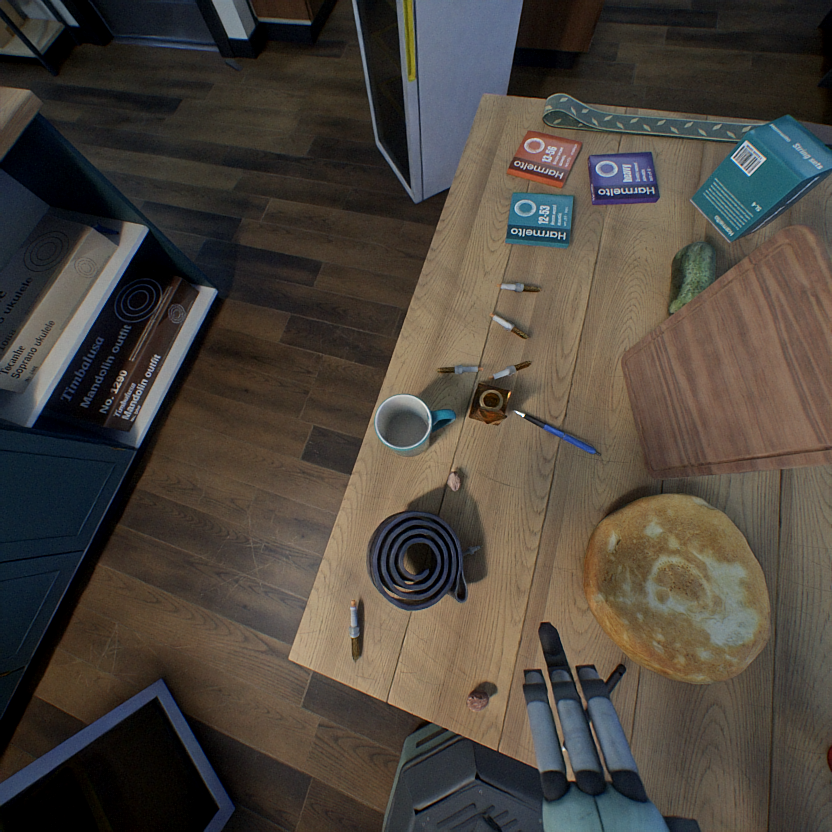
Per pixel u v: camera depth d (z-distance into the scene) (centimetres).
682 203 59.8
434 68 116.6
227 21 196.7
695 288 49.9
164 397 146.2
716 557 41.0
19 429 96.6
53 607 117.6
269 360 150.4
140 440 135.1
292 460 136.6
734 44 174.3
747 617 39.3
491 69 125.2
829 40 168.7
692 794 38.4
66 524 114.3
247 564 127.2
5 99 78.8
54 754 84.0
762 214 51.1
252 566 126.8
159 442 144.8
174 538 132.7
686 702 40.7
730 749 39.1
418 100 125.0
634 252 58.1
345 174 176.5
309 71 202.1
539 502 48.6
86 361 133.9
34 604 111.3
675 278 53.1
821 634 41.2
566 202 60.9
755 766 38.5
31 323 99.2
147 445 144.4
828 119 155.9
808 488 45.6
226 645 120.2
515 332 55.3
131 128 204.1
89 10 217.6
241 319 158.0
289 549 127.2
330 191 174.3
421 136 136.2
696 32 179.3
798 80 163.8
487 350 55.8
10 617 105.6
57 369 103.5
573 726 24.2
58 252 104.9
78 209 120.1
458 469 51.0
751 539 44.7
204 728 113.9
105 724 96.3
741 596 39.8
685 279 51.5
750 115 160.9
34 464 100.7
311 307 155.9
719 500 46.3
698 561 41.1
